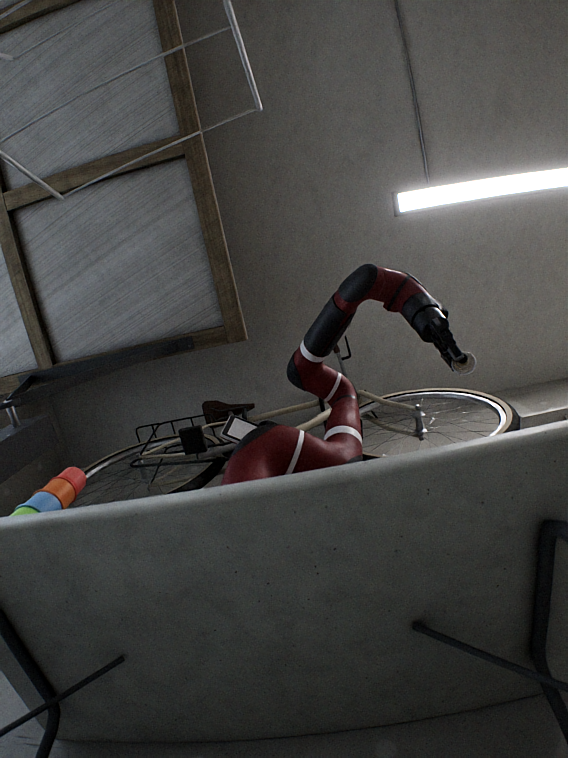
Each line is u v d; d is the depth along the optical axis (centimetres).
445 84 190.8
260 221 213.4
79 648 66.9
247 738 72.9
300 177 206.6
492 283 219.2
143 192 170.5
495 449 54.0
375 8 180.8
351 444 97.8
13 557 61.4
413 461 55.1
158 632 64.8
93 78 156.5
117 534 59.2
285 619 63.0
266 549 59.1
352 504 56.6
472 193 201.0
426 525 57.4
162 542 59.3
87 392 242.9
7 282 182.4
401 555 59.0
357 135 199.8
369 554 59.0
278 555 59.4
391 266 218.3
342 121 198.0
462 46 184.6
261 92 194.7
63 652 67.5
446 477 55.1
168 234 175.5
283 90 194.3
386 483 55.6
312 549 58.9
